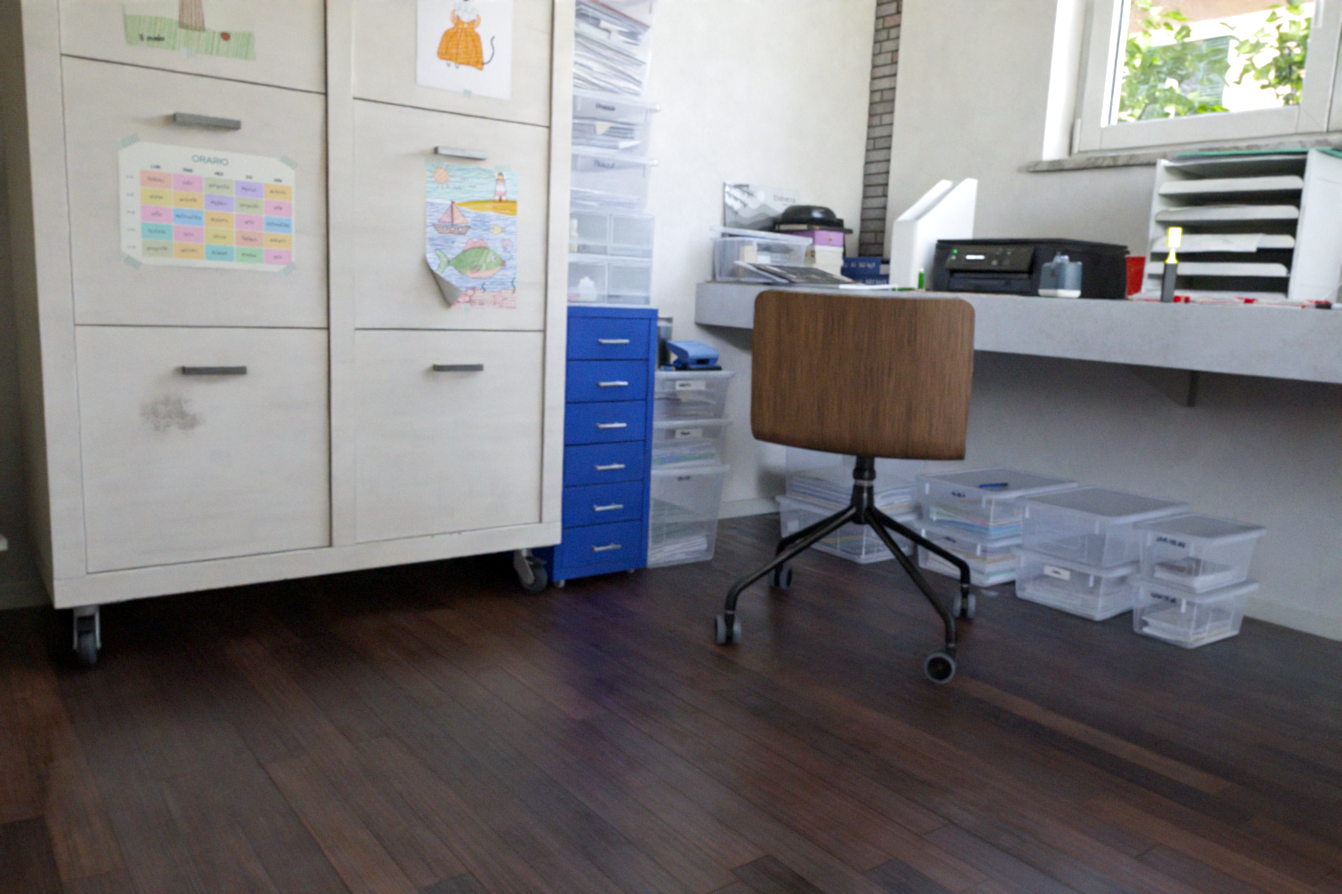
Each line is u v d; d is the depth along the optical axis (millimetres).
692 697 1892
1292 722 1909
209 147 1853
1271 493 2507
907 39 3309
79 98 1723
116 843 1331
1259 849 1451
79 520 1816
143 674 1878
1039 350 2216
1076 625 2425
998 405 3120
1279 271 2111
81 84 1721
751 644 2190
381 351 2105
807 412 2097
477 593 2452
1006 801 1555
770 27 3176
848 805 1520
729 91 3121
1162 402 2711
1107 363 2828
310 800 1461
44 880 1244
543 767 1593
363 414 2104
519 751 1643
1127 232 2758
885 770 1638
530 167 2240
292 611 2260
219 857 1310
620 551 2607
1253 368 1866
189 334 1883
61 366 1762
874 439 2063
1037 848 1425
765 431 2155
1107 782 1633
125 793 1456
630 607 2401
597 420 2502
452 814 1441
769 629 2292
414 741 1661
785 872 1337
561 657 2062
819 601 2517
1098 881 1351
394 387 2134
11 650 1962
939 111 3226
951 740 1761
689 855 1366
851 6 3363
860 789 1571
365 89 2002
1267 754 1765
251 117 1887
